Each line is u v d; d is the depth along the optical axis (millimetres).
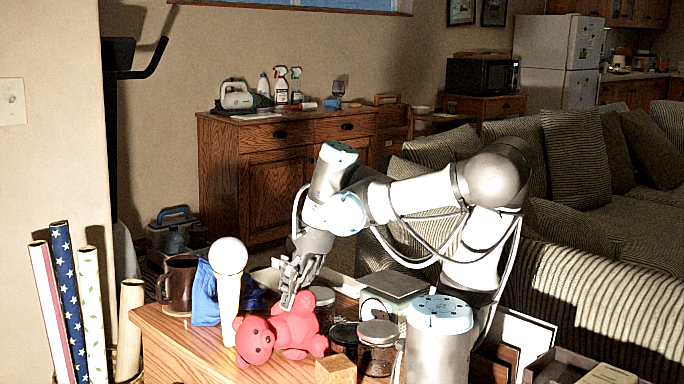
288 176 3701
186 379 1189
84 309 1452
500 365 1013
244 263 1111
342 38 4387
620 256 2493
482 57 4985
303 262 1062
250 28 3834
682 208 3228
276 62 4023
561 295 1177
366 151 4151
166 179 3630
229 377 1057
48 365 1681
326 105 4081
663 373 1039
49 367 1684
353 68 4520
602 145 3092
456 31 5289
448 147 2394
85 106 1616
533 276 1232
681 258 2439
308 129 3739
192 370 1166
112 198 2463
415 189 851
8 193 1526
